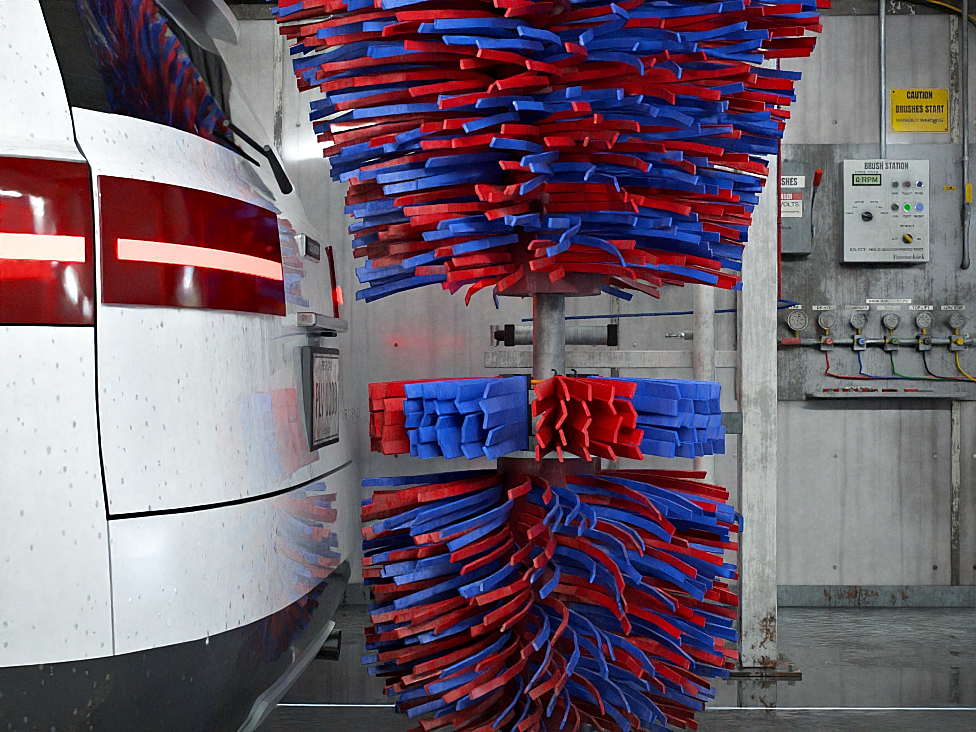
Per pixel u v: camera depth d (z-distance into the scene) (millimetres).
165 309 1910
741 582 4181
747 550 4176
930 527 5325
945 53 5329
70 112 1912
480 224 2548
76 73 1931
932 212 5319
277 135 5406
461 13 2482
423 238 2773
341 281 5401
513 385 2651
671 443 2558
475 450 2551
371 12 2807
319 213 5406
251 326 2134
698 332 4210
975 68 5325
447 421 2550
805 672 4166
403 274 2716
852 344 5292
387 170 2602
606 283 2981
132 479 1842
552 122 2711
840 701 3798
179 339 1933
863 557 5332
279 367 2264
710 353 4207
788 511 5340
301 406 2412
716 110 2490
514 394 2668
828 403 5339
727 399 5350
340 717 3630
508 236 2593
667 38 2447
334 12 2678
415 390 2605
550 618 2683
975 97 5325
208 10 2847
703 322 4203
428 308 5388
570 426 2596
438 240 2653
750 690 3934
